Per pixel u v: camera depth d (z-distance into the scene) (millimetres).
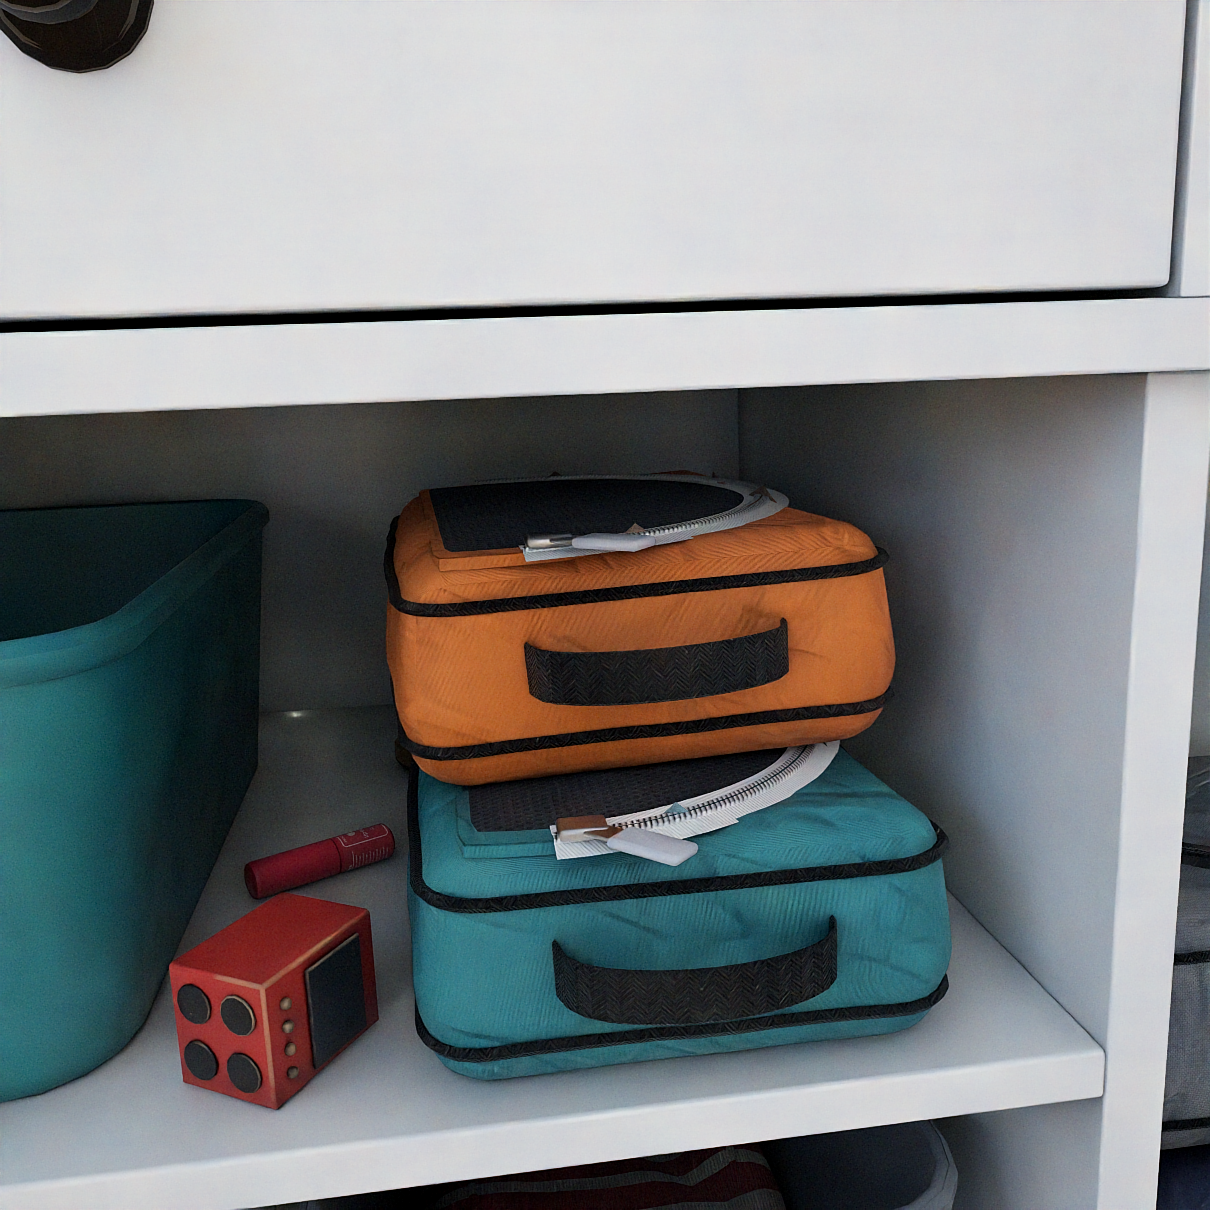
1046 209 310
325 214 284
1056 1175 423
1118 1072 385
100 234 277
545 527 431
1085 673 381
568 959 350
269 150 279
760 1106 367
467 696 386
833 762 428
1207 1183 511
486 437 780
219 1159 345
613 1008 345
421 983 368
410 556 428
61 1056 378
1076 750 390
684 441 800
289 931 390
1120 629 360
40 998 368
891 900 373
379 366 293
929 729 511
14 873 353
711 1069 380
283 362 289
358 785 649
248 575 618
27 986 364
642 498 488
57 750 351
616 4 284
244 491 764
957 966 438
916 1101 375
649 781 406
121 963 391
